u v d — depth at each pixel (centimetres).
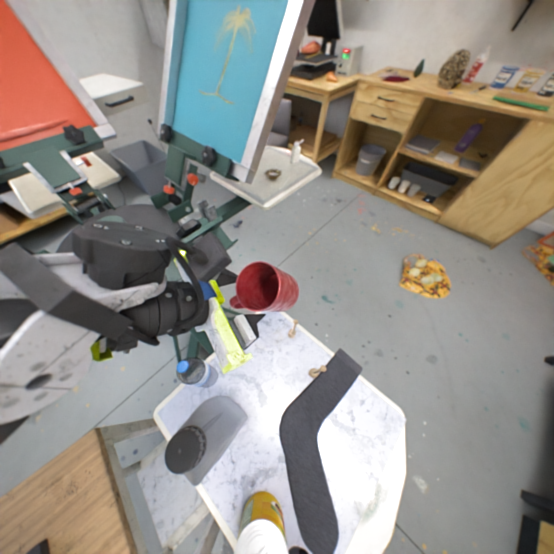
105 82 125.4
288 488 36.6
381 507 35.4
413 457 103.1
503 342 135.0
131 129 231.0
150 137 248.9
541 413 113.1
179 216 69.1
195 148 62.3
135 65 203.5
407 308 149.2
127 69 201.2
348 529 33.9
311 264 172.5
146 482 80.8
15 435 109.2
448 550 86.4
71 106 69.2
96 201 71.7
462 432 108.6
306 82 190.2
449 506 93.6
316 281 162.9
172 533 73.3
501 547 86.8
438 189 202.3
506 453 103.8
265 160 102.2
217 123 62.1
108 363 129.2
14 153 60.5
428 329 140.3
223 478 37.4
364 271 168.1
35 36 60.2
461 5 147.2
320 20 178.1
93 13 168.3
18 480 99.3
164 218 70.7
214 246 17.8
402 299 153.4
